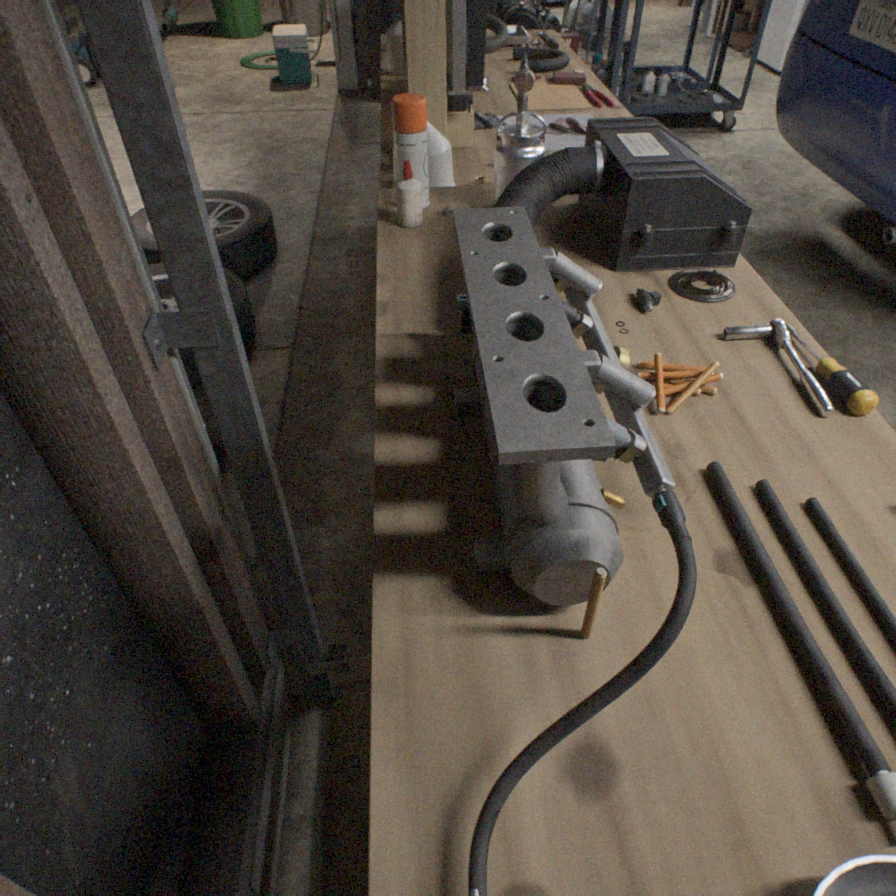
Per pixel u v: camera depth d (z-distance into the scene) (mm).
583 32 5539
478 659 595
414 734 545
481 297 617
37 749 648
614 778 518
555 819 497
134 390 762
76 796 714
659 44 6058
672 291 1074
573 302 739
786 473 765
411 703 565
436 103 1556
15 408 638
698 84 4430
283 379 2329
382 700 567
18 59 533
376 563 675
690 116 4486
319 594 1662
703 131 4255
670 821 495
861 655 580
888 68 2141
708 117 4467
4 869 588
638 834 489
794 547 672
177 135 648
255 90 5048
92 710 757
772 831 490
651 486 527
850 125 2306
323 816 1283
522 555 582
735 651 598
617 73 3905
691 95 4216
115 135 4296
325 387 2293
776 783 515
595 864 475
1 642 601
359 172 3779
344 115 4568
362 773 1342
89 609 763
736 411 848
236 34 6339
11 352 596
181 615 890
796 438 809
